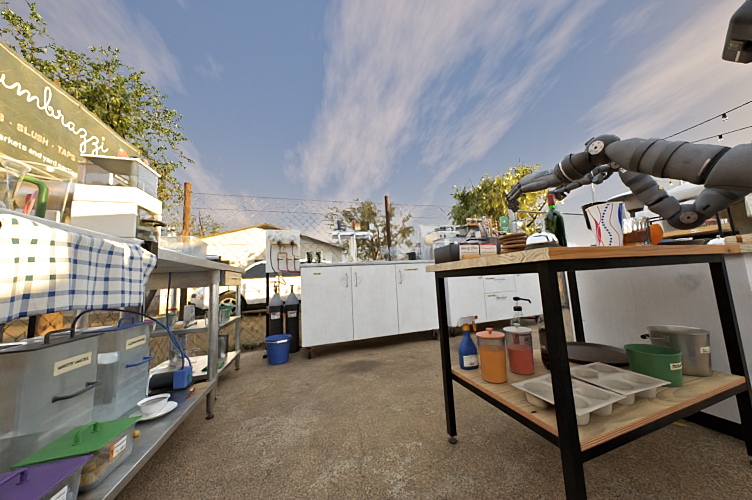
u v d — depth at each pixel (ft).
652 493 2.465
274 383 5.803
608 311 4.410
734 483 2.523
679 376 2.618
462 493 2.589
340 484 2.795
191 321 6.437
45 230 1.362
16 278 1.231
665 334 2.986
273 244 8.816
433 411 4.199
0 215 1.160
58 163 3.963
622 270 4.205
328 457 3.238
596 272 4.581
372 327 8.042
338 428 3.868
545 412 2.287
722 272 2.897
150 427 3.017
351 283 8.030
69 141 4.139
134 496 2.793
